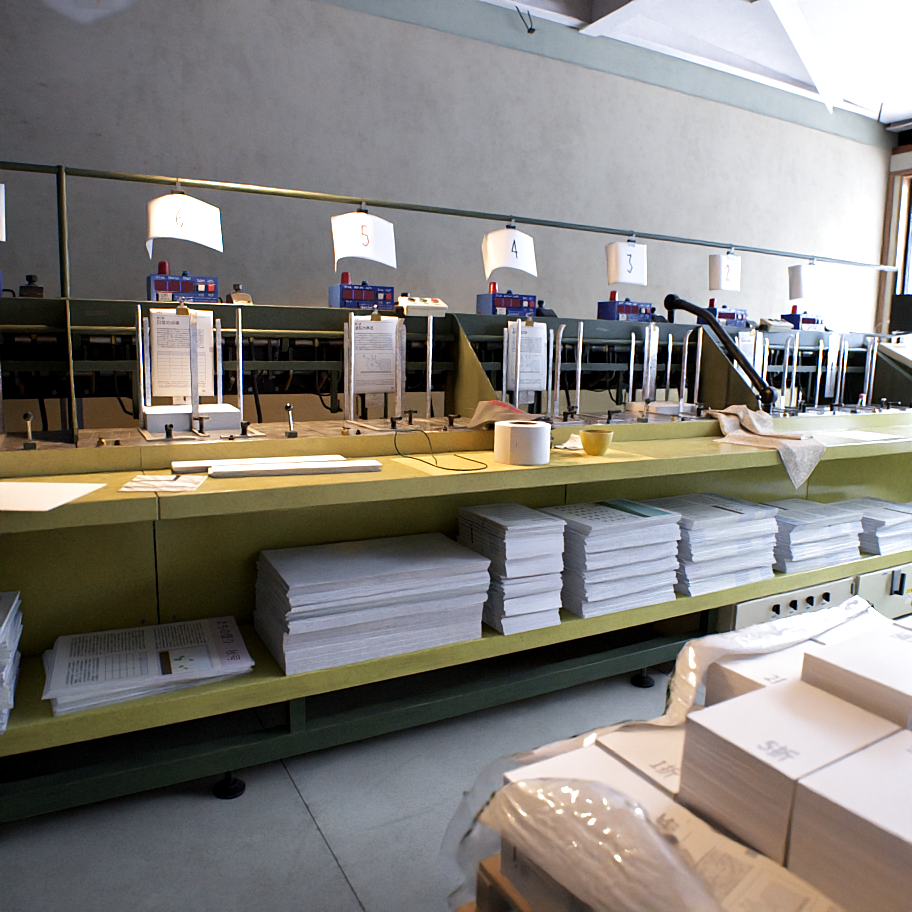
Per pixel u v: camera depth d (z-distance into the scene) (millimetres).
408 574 1866
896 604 2962
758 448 2431
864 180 5346
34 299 2059
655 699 2308
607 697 2318
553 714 2205
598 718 2184
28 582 1774
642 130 4290
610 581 2198
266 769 1881
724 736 1036
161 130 3073
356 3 3397
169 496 1512
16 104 2806
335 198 2569
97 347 2381
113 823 1641
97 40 2906
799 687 1190
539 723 2150
